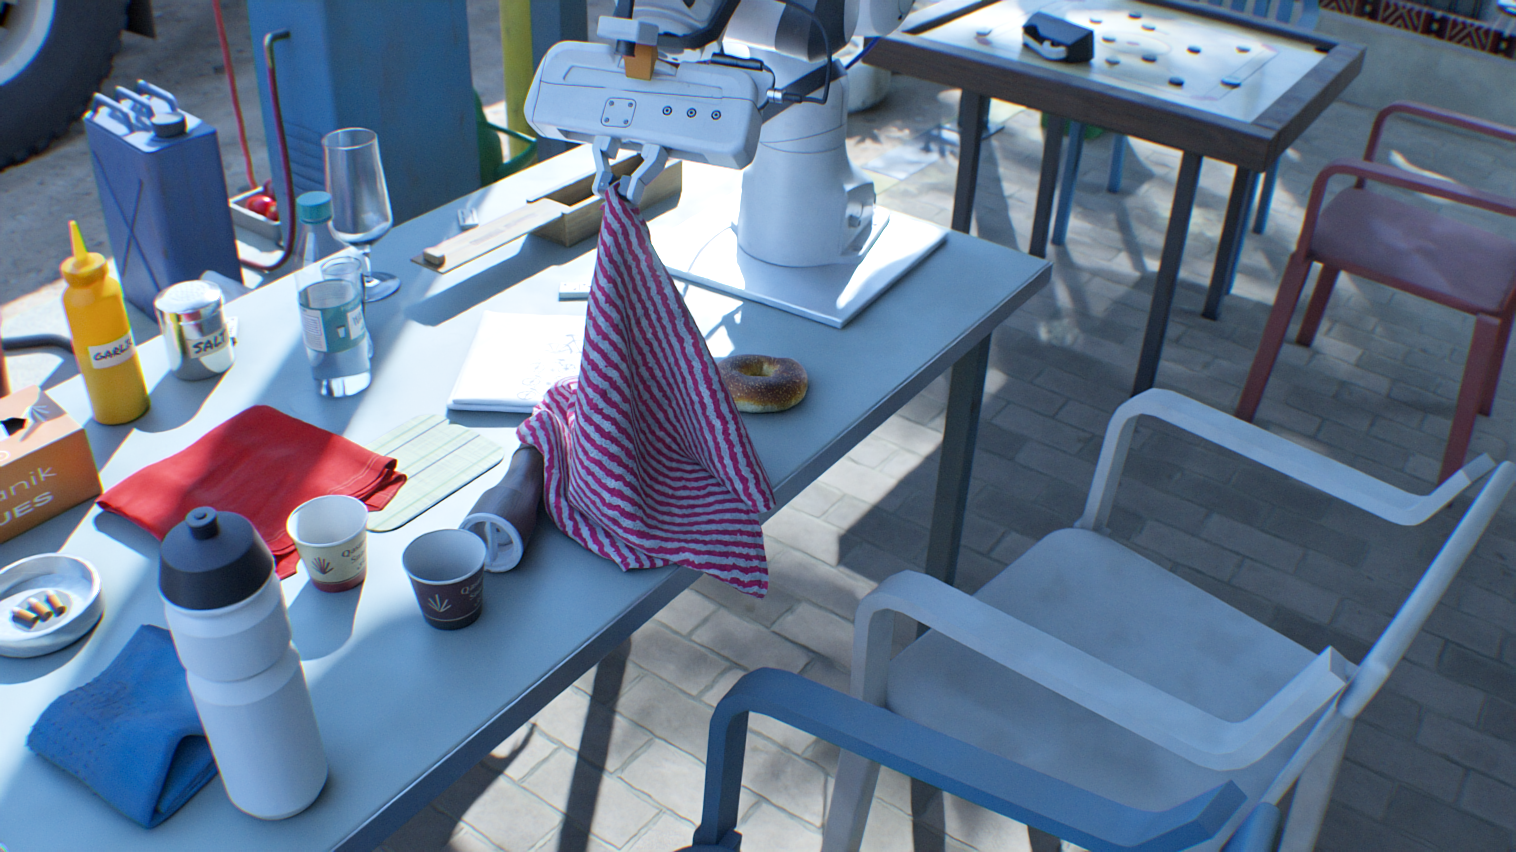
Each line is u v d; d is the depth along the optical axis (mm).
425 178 2809
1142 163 3948
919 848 1763
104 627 991
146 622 999
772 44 1117
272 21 2514
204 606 725
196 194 2387
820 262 1543
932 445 2593
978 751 1061
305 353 1357
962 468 1748
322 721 924
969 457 1755
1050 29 2528
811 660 2069
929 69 2508
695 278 1517
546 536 1117
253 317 1419
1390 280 2381
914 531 2359
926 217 3516
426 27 2646
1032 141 4051
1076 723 1388
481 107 3043
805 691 1123
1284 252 3455
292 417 1224
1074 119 2376
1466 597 2246
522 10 3140
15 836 811
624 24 951
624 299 1047
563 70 1037
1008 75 2413
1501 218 3791
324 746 904
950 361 1438
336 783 876
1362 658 2106
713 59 1018
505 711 947
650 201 1692
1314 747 1072
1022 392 2776
